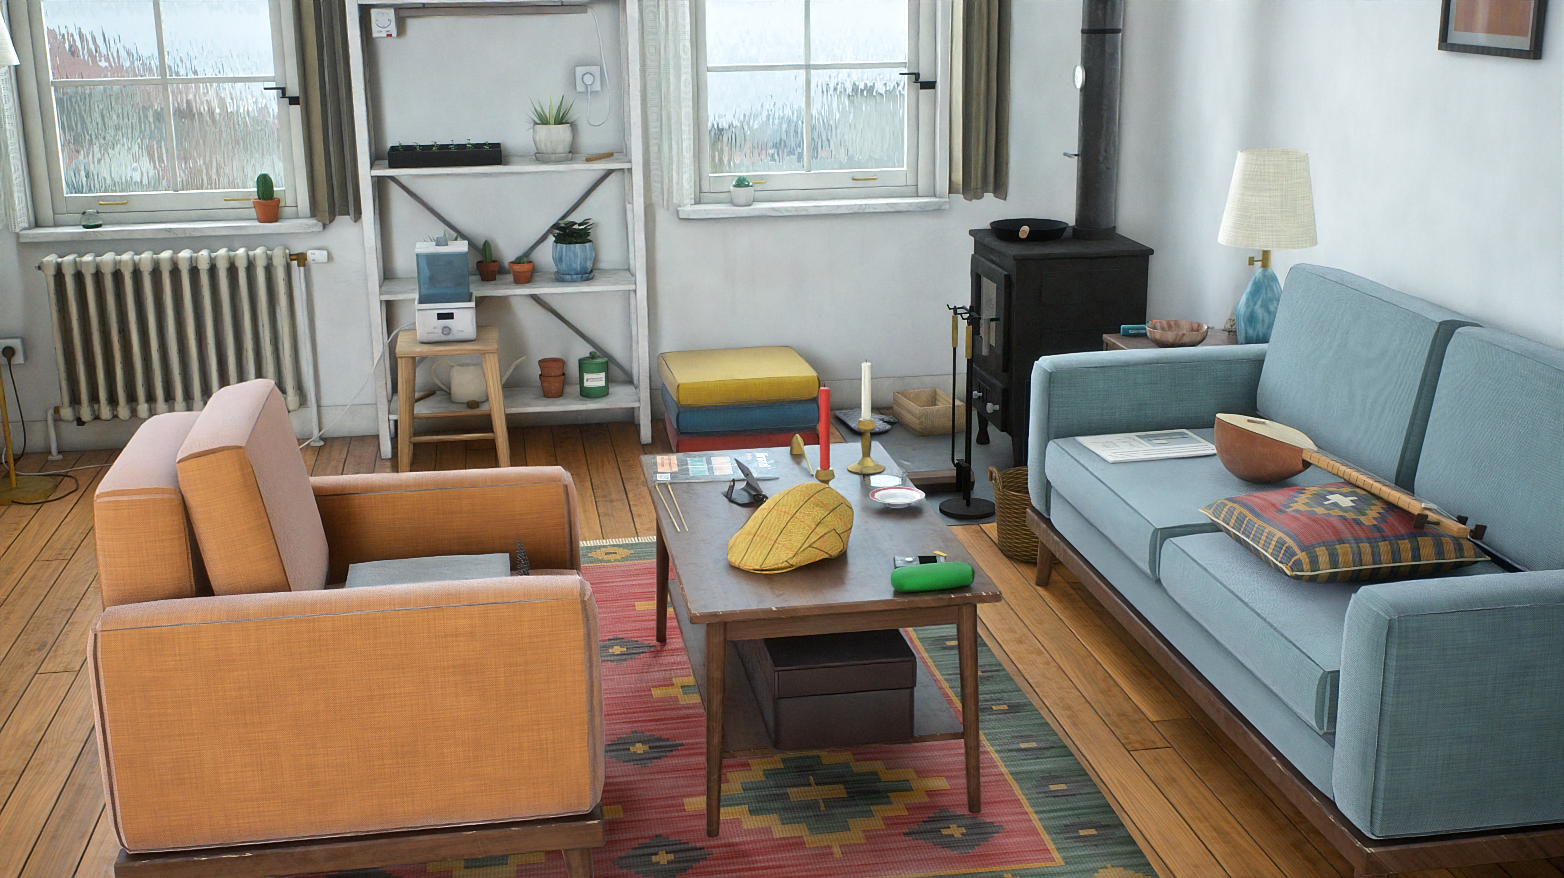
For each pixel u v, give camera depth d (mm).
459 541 3435
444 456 5820
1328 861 3192
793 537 3359
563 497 3454
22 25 5615
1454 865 2860
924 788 3473
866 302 6262
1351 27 4532
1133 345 4769
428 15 5564
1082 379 4350
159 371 5779
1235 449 3855
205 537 2832
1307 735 3032
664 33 5769
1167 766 3563
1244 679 3280
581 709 2877
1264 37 5040
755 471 3974
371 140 5776
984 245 5613
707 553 3452
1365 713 2787
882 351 6321
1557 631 2767
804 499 3412
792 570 3352
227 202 5885
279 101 5826
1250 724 3283
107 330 5852
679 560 3414
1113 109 5397
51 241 5702
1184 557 3498
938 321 6325
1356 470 3517
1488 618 2747
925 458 5722
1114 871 3153
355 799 2848
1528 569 3274
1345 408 3943
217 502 2816
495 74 5840
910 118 6193
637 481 5520
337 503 3381
